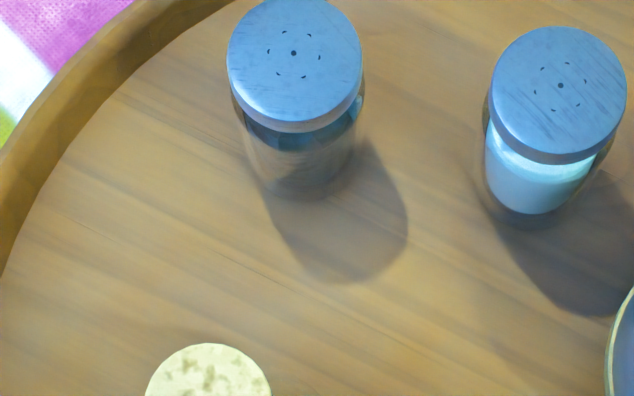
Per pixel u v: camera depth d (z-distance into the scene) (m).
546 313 0.612
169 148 0.627
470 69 0.632
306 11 0.535
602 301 0.612
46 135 0.616
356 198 0.622
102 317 0.613
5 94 0.645
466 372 0.607
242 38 0.533
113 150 0.627
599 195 0.621
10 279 0.616
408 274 0.615
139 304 0.614
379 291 0.614
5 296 0.615
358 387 0.606
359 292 0.614
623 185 0.622
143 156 0.626
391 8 0.637
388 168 0.624
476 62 0.633
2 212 0.610
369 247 0.618
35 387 0.608
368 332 0.611
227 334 0.611
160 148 0.627
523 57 0.531
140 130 0.628
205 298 0.614
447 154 0.625
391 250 0.617
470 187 0.622
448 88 0.630
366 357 0.609
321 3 0.536
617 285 0.614
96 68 0.619
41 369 0.609
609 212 0.619
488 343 0.609
